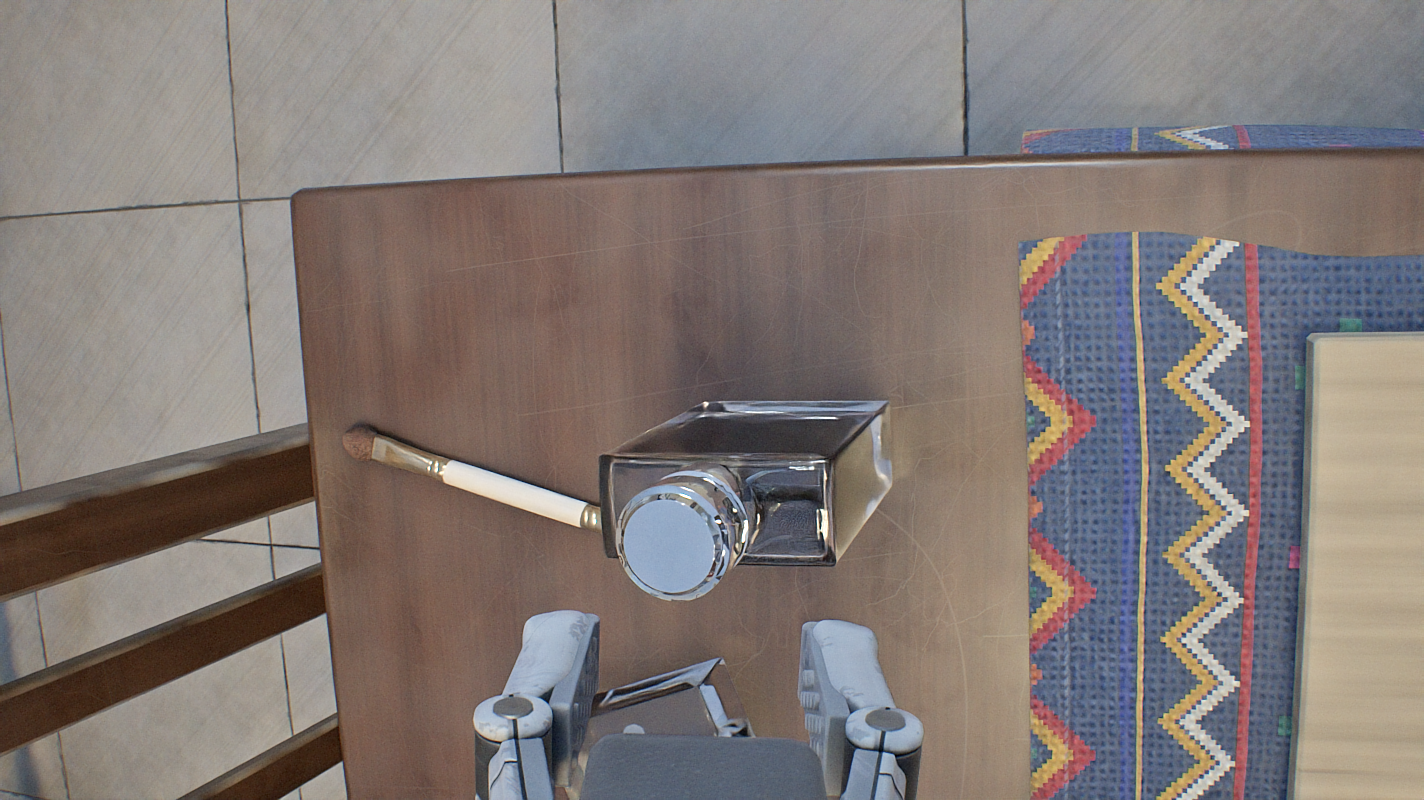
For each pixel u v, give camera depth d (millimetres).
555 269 404
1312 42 978
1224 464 348
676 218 388
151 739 1499
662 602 413
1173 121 1023
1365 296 330
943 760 393
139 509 477
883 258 371
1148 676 365
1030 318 357
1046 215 354
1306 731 337
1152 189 344
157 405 1402
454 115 1223
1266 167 334
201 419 1385
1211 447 349
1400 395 315
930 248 366
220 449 534
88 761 1542
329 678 1392
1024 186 355
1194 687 362
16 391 1469
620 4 1152
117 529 467
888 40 1084
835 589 394
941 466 377
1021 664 380
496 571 430
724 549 271
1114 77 1032
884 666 393
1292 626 351
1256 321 339
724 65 1133
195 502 504
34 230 1417
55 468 1470
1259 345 339
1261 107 1000
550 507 410
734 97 1135
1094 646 369
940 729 391
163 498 488
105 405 1427
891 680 393
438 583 439
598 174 396
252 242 1323
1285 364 338
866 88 1097
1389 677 328
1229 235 340
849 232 373
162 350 1386
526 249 406
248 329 1344
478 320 416
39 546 434
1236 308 340
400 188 417
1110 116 1038
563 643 204
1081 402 357
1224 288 340
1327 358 319
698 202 385
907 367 374
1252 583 352
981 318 365
